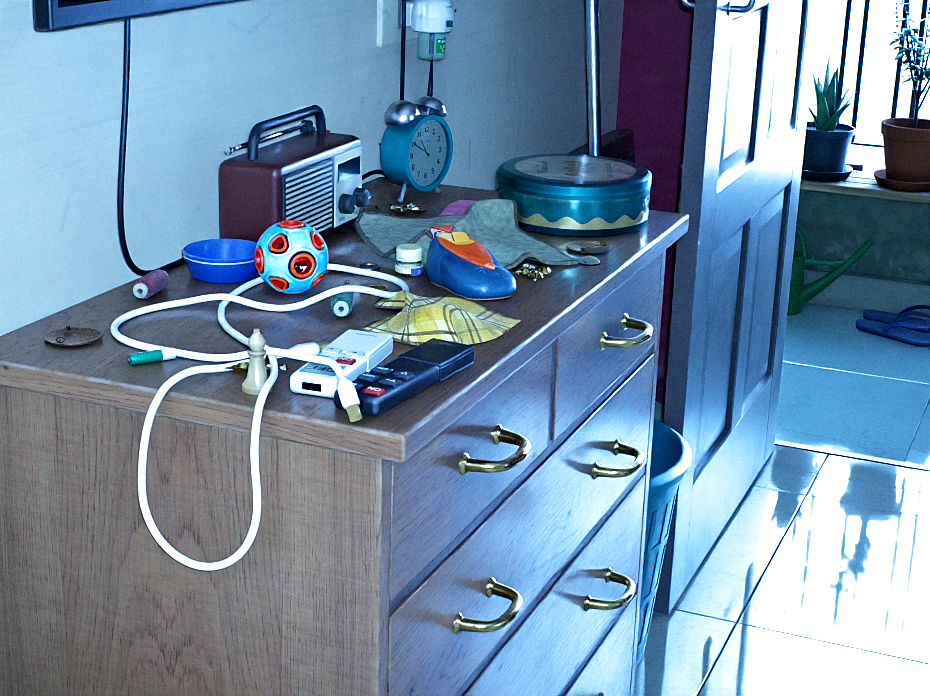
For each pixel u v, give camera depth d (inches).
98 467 55.49
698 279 98.46
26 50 57.93
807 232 175.70
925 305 170.72
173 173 68.32
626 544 82.21
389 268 68.50
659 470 100.38
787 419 141.89
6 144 57.67
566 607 73.43
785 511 122.47
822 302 176.84
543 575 69.26
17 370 55.18
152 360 55.53
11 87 57.45
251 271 65.72
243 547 52.37
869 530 119.59
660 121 126.83
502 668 65.80
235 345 57.79
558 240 74.12
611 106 126.38
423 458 54.09
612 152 122.07
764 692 96.43
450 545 58.06
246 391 52.94
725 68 96.72
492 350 58.17
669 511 95.33
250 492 53.19
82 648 58.21
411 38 88.28
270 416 51.52
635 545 84.05
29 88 58.41
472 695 62.71
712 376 107.53
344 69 81.90
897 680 98.31
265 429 51.74
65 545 57.11
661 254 79.97
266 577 53.94
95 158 62.88
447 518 57.12
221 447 53.14
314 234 63.65
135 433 54.41
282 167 67.47
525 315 62.50
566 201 74.26
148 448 54.37
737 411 116.67
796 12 115.91
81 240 62.83
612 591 80.96
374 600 52.44
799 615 106.14
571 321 64.20
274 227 63.59
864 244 169.40
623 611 84.10
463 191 83.48
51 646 58.79
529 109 108.75
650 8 124.58
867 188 163.80
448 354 55.36
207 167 70.83
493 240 71.61
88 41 61.31
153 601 56.22
